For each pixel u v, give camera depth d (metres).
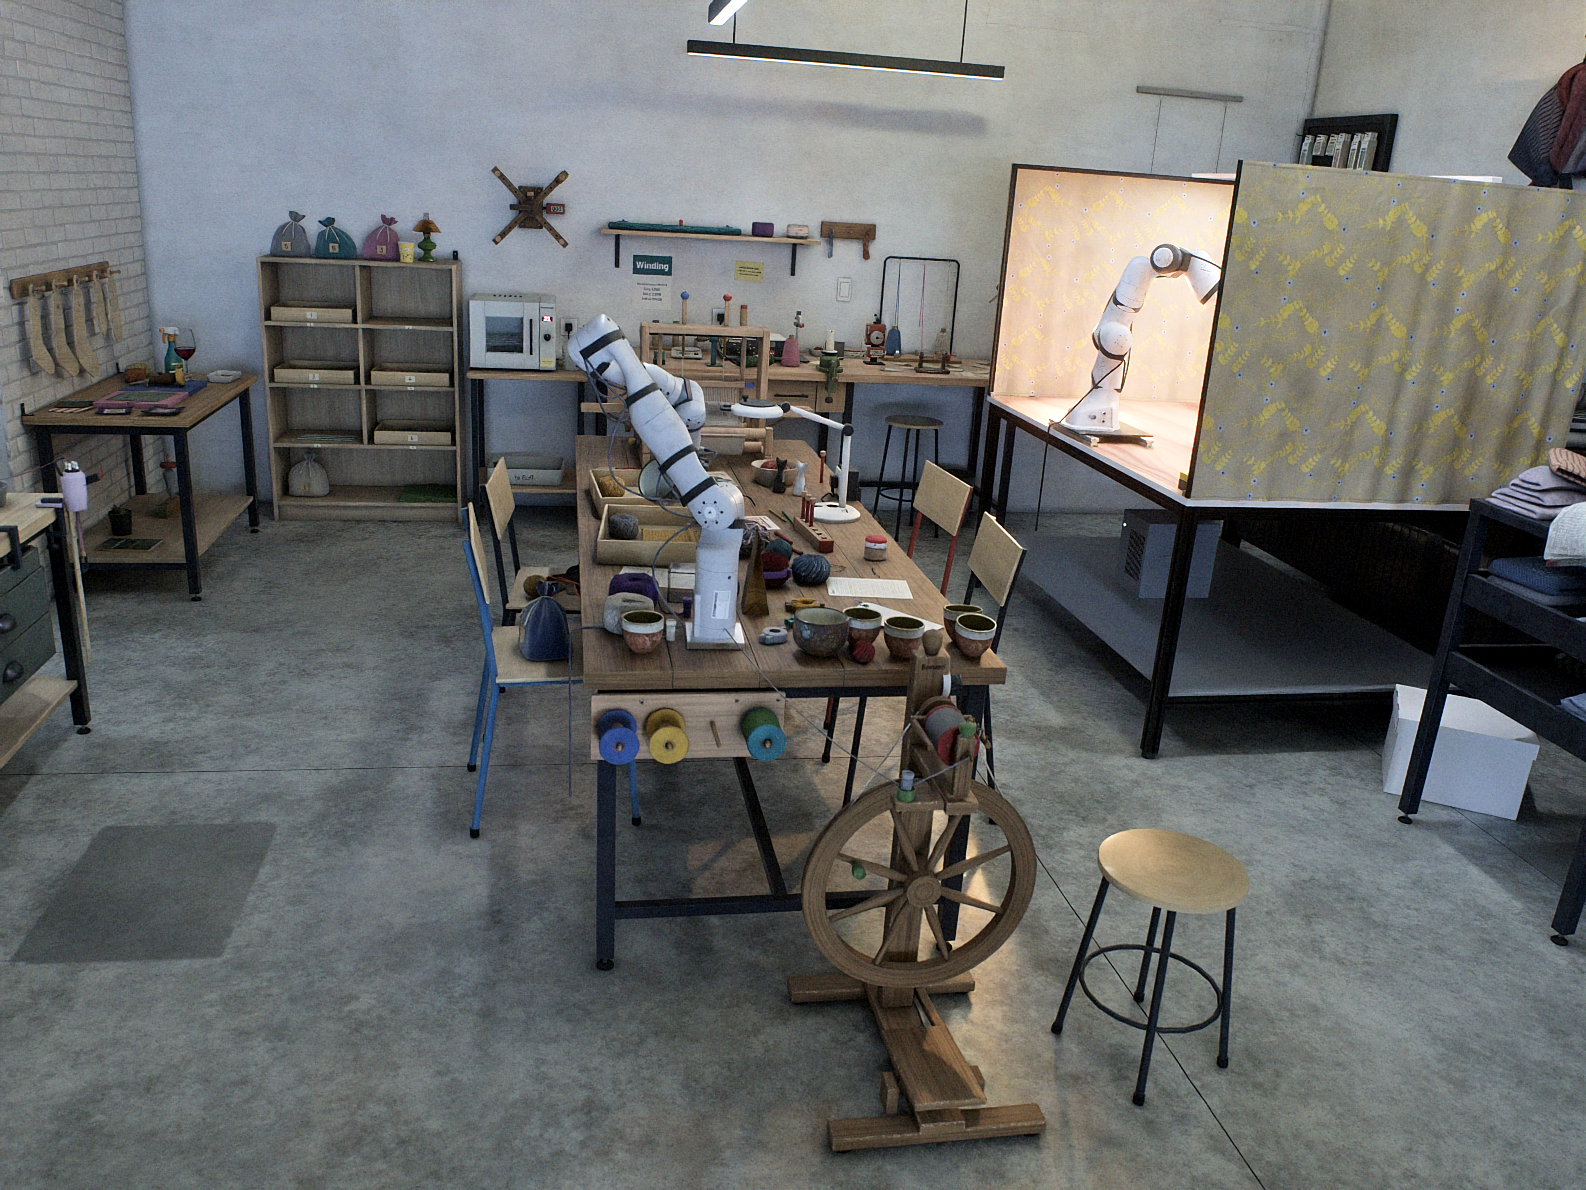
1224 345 3.504
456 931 2.840
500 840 3.241
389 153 5.829
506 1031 2.518
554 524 6.189
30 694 3.491
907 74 6.124
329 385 5.790
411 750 3.707
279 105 5.676
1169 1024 2.667
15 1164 2.085
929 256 6.446
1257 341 3.520
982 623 2.697
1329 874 3.322
